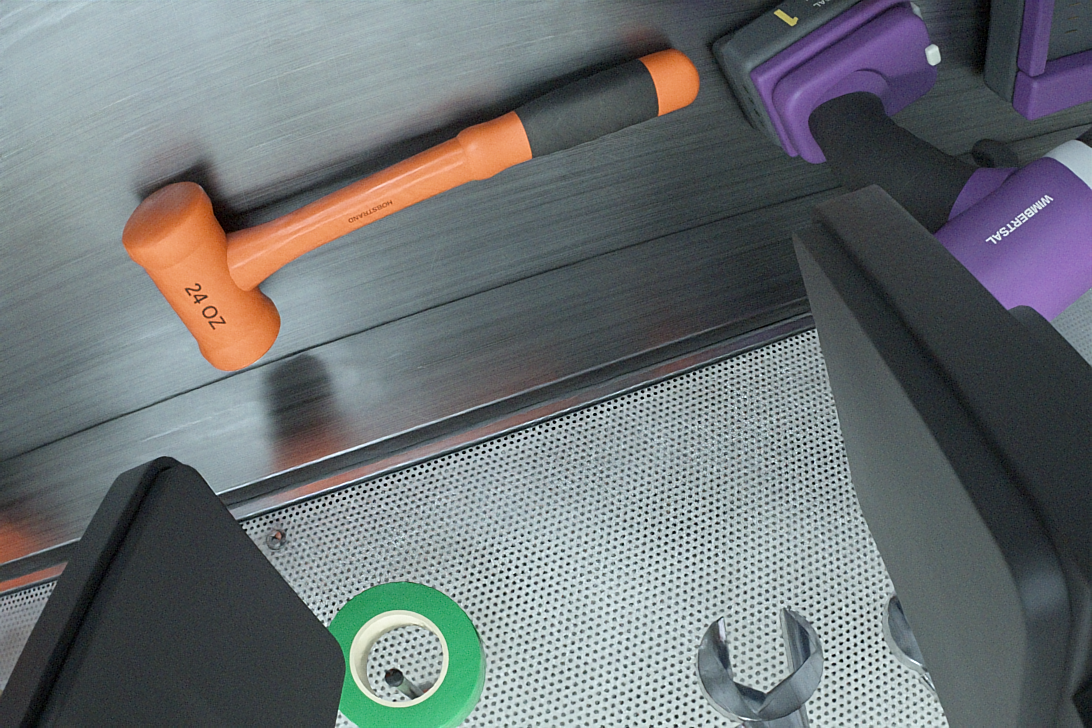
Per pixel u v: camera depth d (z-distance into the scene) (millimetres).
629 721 332
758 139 501
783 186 539
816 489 398
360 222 409
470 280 507
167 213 359
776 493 399
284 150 396
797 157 523
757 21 423
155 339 449
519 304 506
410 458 432
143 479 62
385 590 326
